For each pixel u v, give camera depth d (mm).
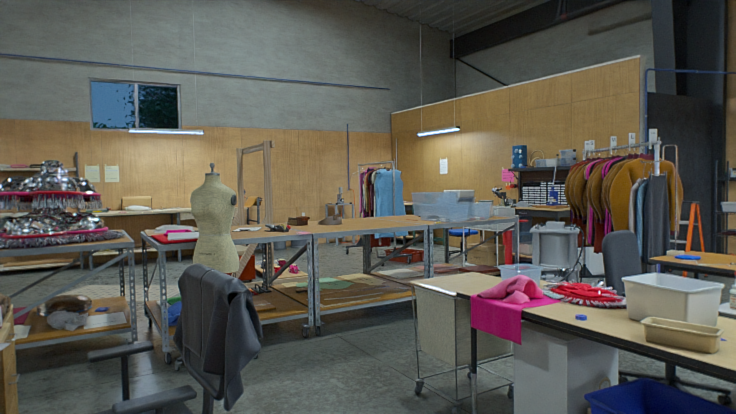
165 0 8987
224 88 9567
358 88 11048
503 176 8520
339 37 10772
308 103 10456
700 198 7247
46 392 3237
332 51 10698
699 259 3520
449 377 3354
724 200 7323
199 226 3565
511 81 10841
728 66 7221
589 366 2305
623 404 2173
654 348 1748
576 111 7225
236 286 1741
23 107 7974
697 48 7479
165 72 9026
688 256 3523
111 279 7083
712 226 7400
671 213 4497
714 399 2951
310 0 10405
